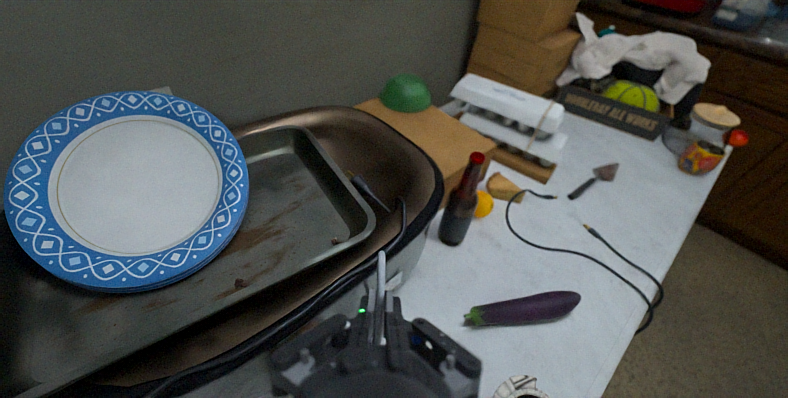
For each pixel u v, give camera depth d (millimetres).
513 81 1019
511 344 557
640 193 858
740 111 1421
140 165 438
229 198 419
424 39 965
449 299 607
